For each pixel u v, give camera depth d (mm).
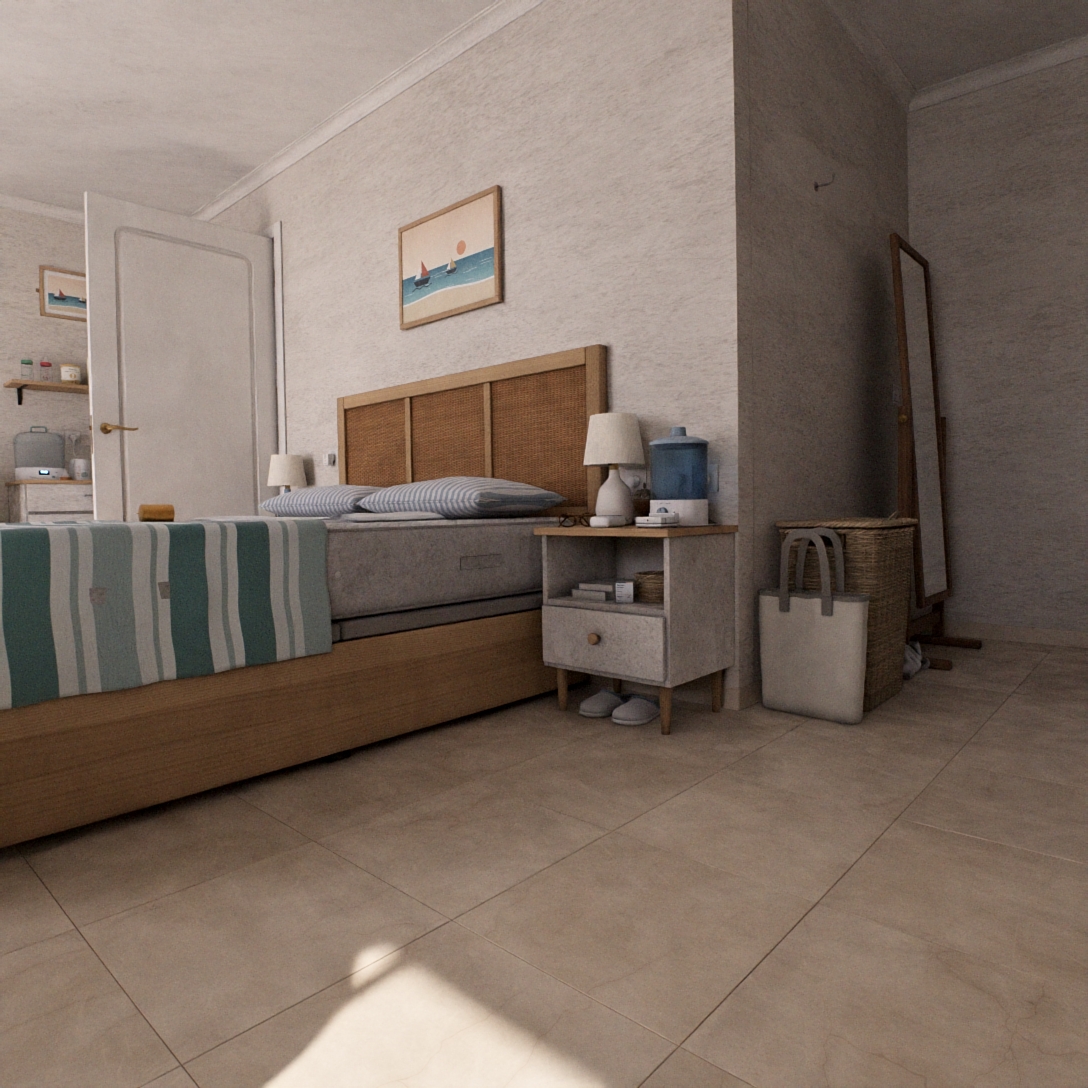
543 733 1995
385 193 3230
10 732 1264
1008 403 3112
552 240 2582
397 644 1889
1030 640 3095
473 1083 769
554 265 2582
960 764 1687
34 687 1280
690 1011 877
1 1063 788
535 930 1058
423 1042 831
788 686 2126
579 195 2491
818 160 2552
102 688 1366
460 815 1466
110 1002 897
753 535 2225
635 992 915
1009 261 3079
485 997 910
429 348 3069
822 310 2592
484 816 1460
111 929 1061
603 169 2417
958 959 960
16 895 1153
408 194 3120
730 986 922
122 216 3348
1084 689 2318
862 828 1369
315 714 1716
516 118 2672
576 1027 853
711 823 1409
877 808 1457
